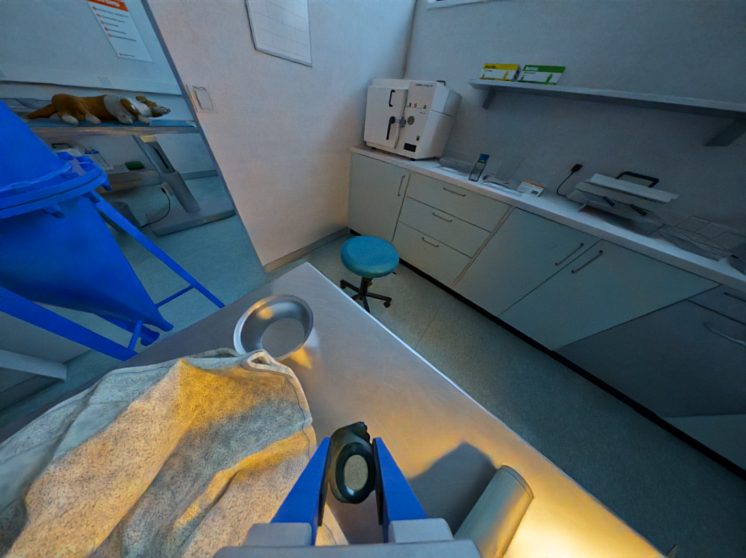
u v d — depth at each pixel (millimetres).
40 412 168
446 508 160
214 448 165
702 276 603
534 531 153
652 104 712
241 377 199
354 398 218
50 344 761
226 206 2017
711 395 716
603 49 774
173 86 2050
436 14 1072
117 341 942
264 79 778
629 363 867
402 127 1095
